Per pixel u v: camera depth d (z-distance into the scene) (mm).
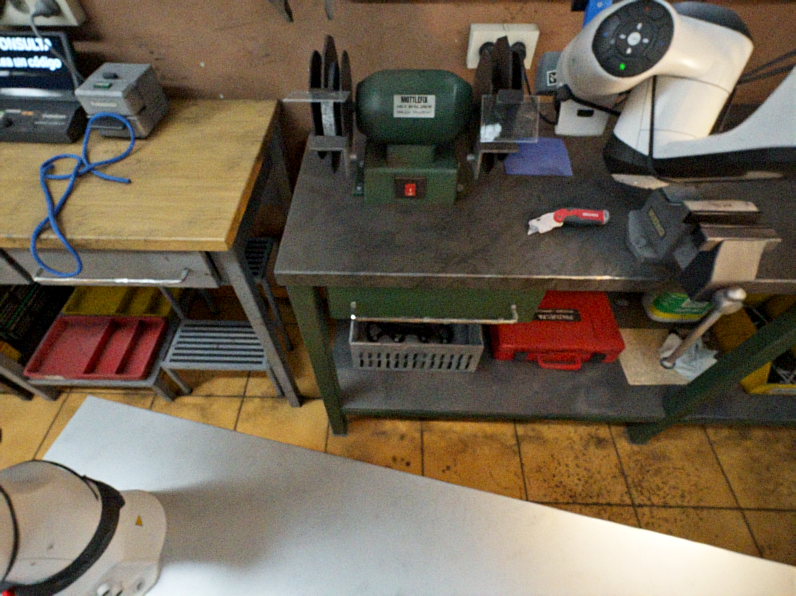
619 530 600
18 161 951
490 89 667
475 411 1261
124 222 819
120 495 543
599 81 440
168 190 881
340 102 681
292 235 793
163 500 629
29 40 959
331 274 736
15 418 1505
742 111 1064
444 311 829
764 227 601
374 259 752
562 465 1390
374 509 619
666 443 1432
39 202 859
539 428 1468
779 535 1259
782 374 1302
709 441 1437
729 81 430
